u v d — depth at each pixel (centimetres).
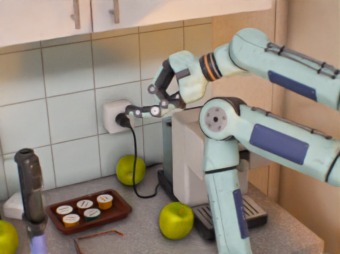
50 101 175.8
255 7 156.7
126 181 183.6
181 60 129.6
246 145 133.9
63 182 187.1
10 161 176.8
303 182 213.8
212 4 150.7
